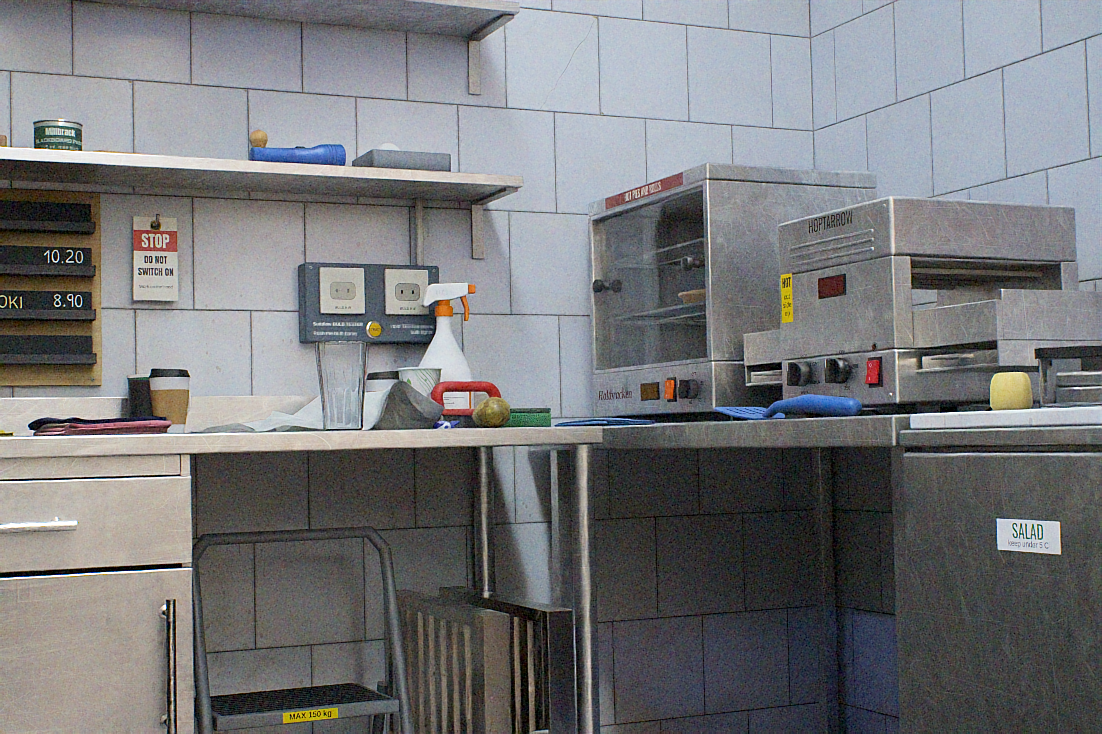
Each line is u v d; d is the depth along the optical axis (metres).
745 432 2.233
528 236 3.009
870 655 3.119
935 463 1.842
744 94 3.232
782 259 2.397
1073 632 1.634
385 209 2.890
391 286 2.824
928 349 2.165
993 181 2.782
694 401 2.618
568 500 2.922
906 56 3.009
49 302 2.584
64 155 2.459
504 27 3.012
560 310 3.030
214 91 2.767
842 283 2.248
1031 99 2.691
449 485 2.914
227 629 2.727
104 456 2.209
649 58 3.142
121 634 2.185
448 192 2.837
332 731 2.796
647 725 3.062
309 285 2.770
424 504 2.892
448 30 2.915
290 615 2.775
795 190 2.651
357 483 2.840
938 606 1.837
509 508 2.963
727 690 3.142
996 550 1.744
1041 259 2.258
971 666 1.783
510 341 2.982
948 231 2.188
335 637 2.808
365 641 2.831
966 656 1.791
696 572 3.126
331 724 2.796
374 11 2.776
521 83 3.020
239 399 2.737
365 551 2.840
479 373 2.951
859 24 3.149
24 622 2.132
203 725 2.379
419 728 2.676
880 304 2.169
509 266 2.990
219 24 2.777
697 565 3.128
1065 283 2.273
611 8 3.111
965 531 1.792
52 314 2.582
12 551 2.130
